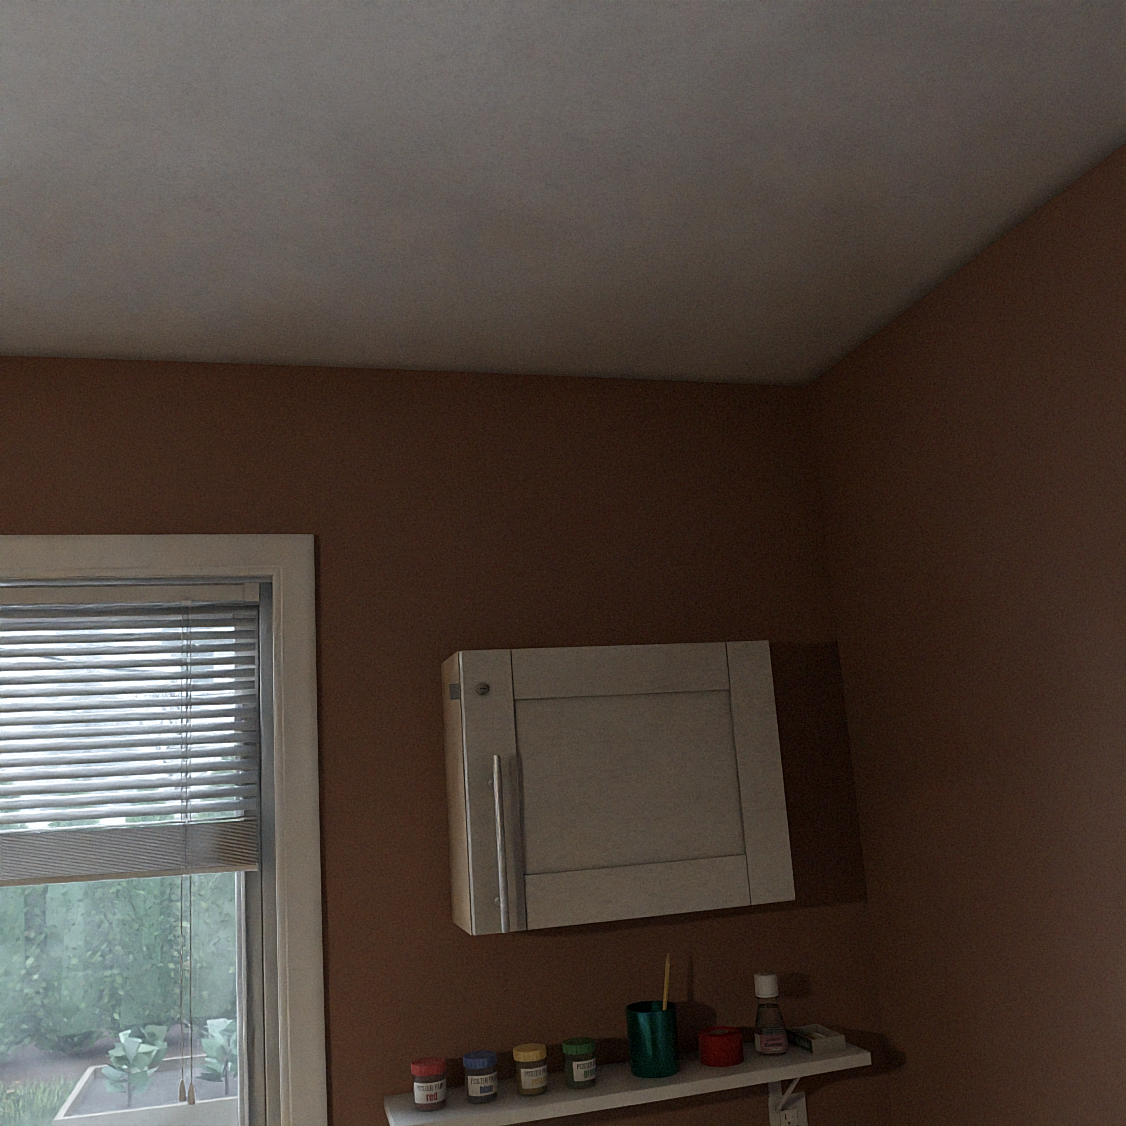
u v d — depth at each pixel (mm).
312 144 1178
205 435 1727
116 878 1548
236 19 974
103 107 1085
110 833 1559
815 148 1252
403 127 1159
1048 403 1414
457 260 1470
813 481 2020
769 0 998
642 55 1066
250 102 1096
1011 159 1299
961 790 1602
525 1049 1554
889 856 1792
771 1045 1649
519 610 1805
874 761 1838
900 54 1087
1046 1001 1418
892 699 1783
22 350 1654
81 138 1133
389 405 1824
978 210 1420
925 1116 1686
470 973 1651
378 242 1405
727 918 1783
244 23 980
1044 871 1425
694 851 1604
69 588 1619
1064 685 1389
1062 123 1226
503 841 1482
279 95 1089
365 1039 1588
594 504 1886
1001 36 1066
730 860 1609
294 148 1183
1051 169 1326
